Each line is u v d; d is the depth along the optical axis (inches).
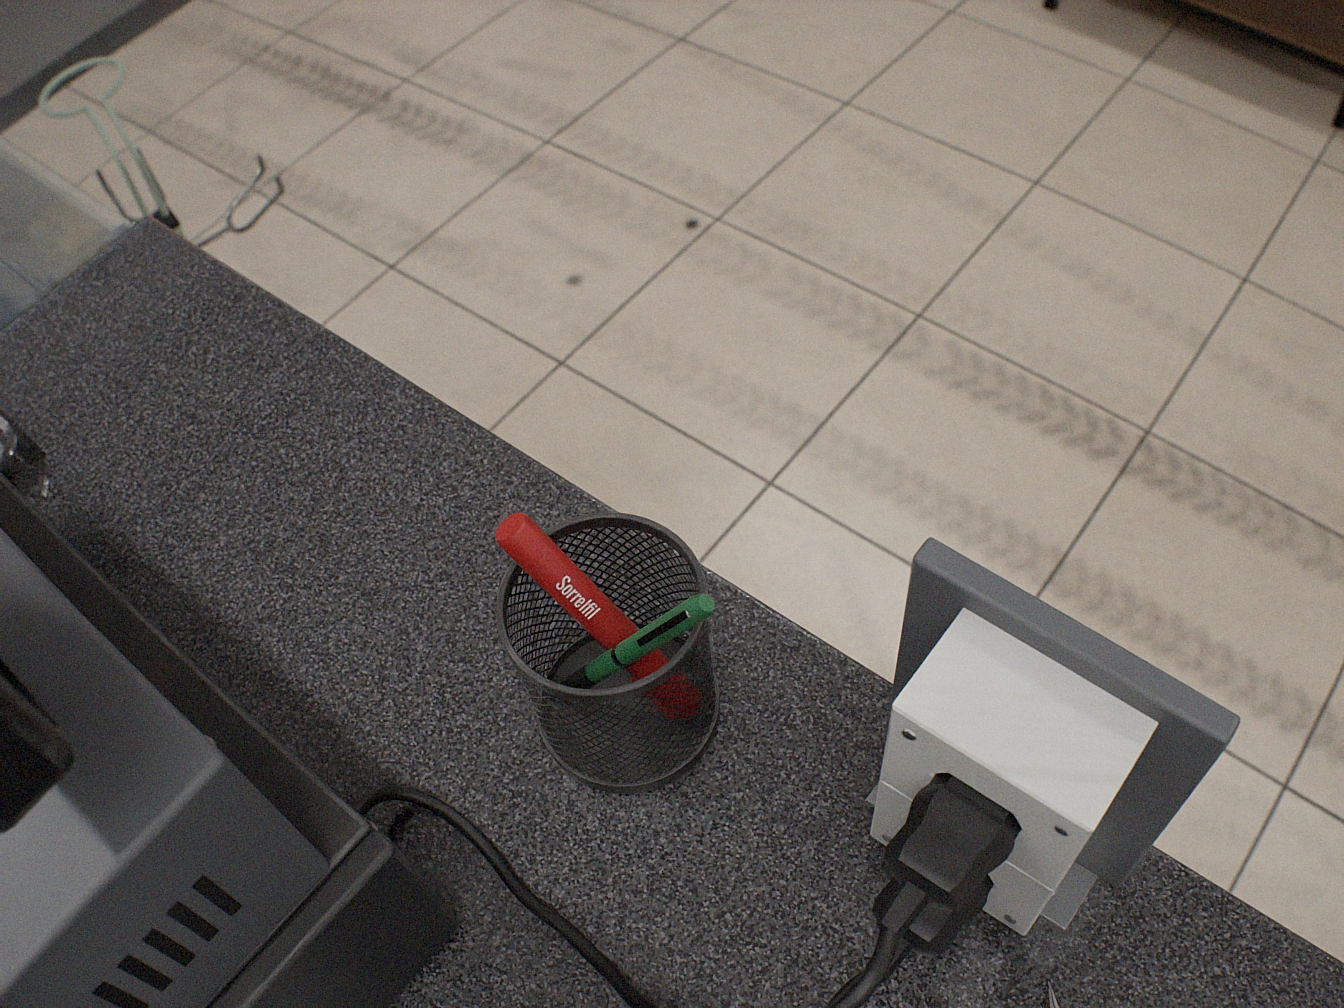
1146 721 14.67
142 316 28.25
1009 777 14.42
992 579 15.52
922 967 18.38
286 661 22.41
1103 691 14.96
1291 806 55.29
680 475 69.45
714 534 66.98
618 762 20.68
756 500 68.16
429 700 21.74
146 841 12.21
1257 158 82.35
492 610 22.74
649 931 19.06
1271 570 62.92
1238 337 72.58
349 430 25.55
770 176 83.84
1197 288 75.17
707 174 84.43
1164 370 71.42
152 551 24.12
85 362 27.52
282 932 15.25
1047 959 18.26
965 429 69.88
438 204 84.86
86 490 25.22
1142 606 62.36
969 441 69.36
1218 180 81.12
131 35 104.07
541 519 23.85
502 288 79.32
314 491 24.68
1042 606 15.24
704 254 79.71
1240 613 61.60
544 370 74.84
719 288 77.79
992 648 15.44
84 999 12.47
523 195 84.63
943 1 95.68
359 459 25.07
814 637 21.94
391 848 15.90
